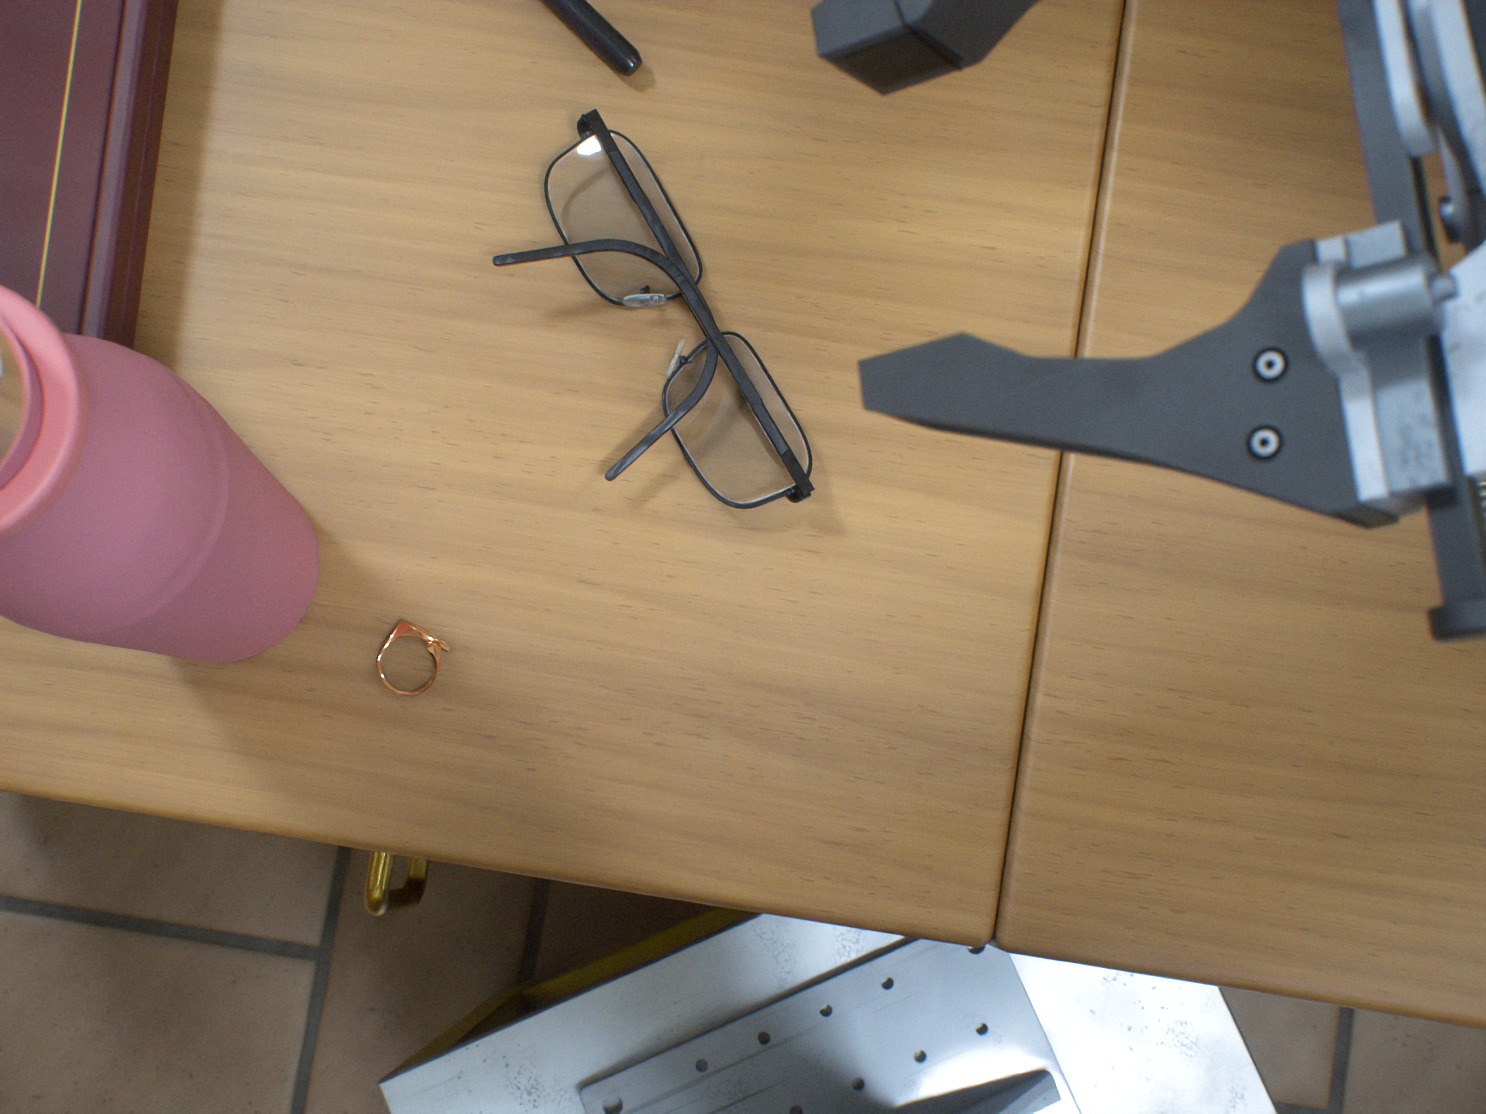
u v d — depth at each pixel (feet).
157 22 1.996
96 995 4.386
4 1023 4.379
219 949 4.400
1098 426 1.008
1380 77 0.971
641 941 3.964
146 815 4.437
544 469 2.004
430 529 1.997
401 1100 2.845
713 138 2.049
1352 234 0.955
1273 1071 4.366
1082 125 2.051
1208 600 1.987
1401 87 0.902
